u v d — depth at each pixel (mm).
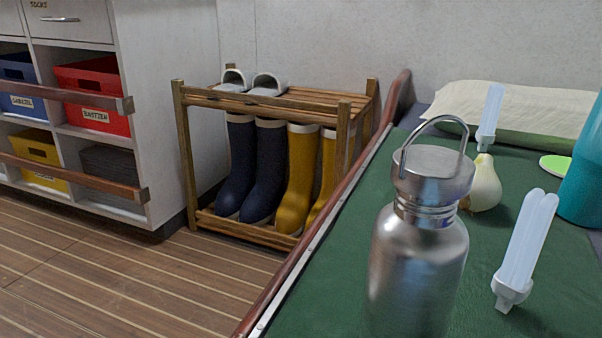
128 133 1181
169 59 1199
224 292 1118
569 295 442
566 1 965
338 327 398
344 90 1295
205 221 1373
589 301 434
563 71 1024
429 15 1104
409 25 1135
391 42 1174
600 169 528
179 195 1367
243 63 1413
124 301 1080
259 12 1311
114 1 978
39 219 1448
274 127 1305
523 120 817
